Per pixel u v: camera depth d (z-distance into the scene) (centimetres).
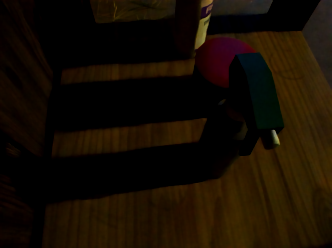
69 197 39.4
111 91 49.5
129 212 38.4
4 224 30.7
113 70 52.2
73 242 36.2
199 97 44.8
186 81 51.0
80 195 39.5
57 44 55.7
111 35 57.2
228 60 40.7
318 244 36.4
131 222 37.7
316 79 51.7
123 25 58.9
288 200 39.5
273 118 20.6
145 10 91.7
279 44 56.5
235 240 36.6
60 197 39.3
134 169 41.7
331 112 47.8
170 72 52.1
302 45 56.5
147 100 48.6
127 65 52.9
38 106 43.0
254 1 95.3
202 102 45.2
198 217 38.2
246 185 40.7
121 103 48.2
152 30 58.2
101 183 40.5
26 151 38.4
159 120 46.4
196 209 38.7
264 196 39.8
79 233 36.8
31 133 39.6
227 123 28.1
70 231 36.9
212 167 36.0
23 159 37.0
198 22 45.1
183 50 51.7
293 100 49.0
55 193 39.6
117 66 52.7
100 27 58.5
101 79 51.0
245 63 22.6
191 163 42.4
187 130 45.5
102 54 54.3
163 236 36.8
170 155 43.0
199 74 40.3
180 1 42.8
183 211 38.5
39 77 44.4
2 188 31.0
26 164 37.7
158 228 37.3
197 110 47.6
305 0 51.3
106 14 89.9
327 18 91.4
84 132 45.0
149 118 46.6
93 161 42.3
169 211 38.5
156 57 54.1
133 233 36.9
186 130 45.5
